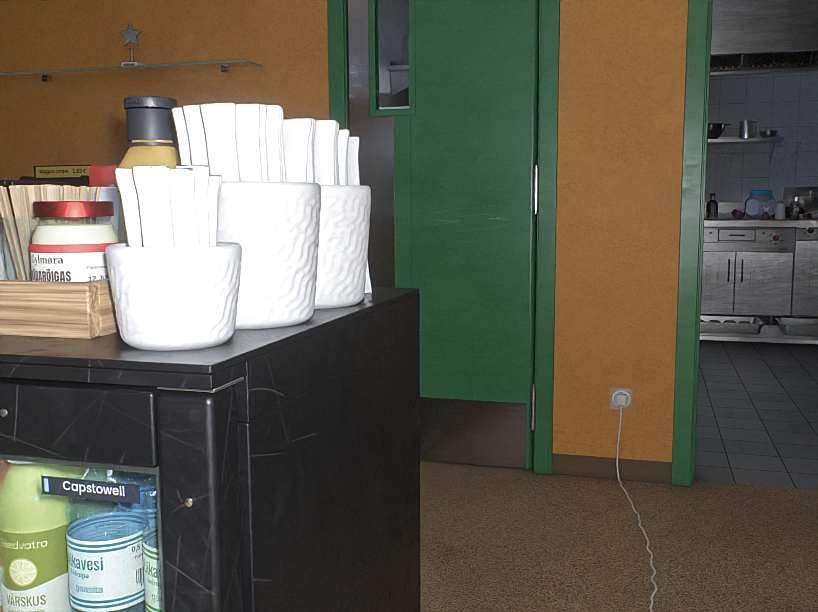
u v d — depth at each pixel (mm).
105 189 933
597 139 2933
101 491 597
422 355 3219
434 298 3179
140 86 3404
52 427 596
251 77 3265
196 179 627
